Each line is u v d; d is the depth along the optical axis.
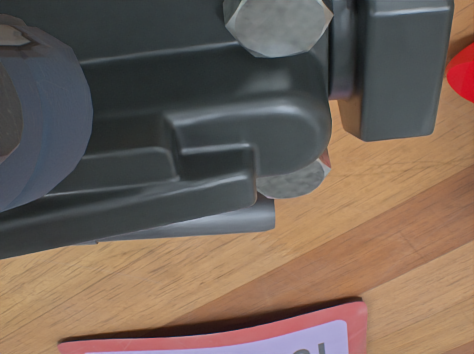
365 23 0.107
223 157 0.108
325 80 0.117
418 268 0.285
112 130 0.103
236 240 0.259
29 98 0.062
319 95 0.107
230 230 0.228
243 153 0.108
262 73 0.106
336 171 0.232
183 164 0.108
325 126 0.108
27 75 0.062
